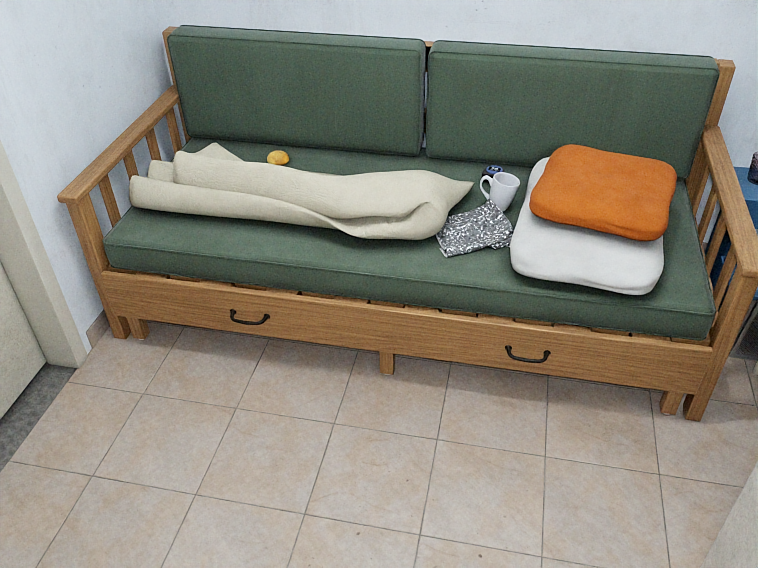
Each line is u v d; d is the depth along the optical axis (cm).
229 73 239.2
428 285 196.4
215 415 212.1
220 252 206.8
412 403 214.4
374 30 237.6
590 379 202.5
